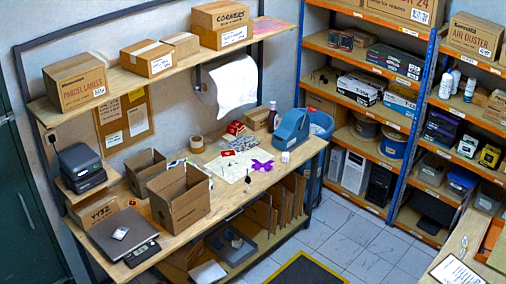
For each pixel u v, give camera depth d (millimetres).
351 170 3700
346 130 3722
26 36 1836
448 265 2013
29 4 1773
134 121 2587
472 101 2751
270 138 3108
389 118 3169
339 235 3506
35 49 1906
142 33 2364
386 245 3395
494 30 2344
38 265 2434
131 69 2192
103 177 2246
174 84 2718
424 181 3188
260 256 3161
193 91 2870
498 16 2585
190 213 2338
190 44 2332
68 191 2200
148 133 2715
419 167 3336
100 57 2224
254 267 3234
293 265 3242
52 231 2431
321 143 3062
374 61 3070
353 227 3580
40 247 2400
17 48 1785
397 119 3160
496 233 2179
